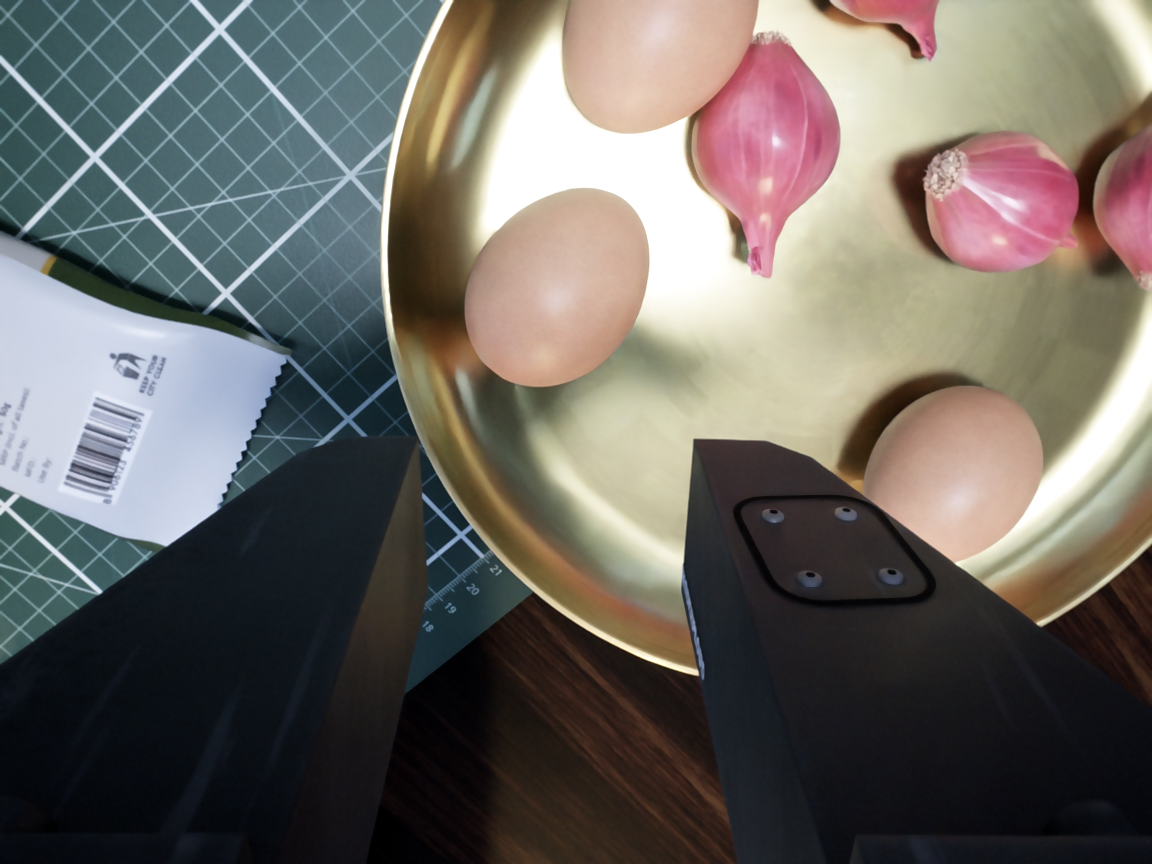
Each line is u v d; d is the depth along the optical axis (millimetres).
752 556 95
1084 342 265
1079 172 250
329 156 244
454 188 242
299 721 71
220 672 77
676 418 267
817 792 66
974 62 240
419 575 123
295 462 114
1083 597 263
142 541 262
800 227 252
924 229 253
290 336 258
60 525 273
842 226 252
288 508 103
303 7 233
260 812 63
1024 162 216
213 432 254
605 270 215
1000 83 242
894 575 91
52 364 233
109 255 250
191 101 239
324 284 254
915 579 92
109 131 240
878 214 252
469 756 305
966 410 236
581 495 273
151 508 258
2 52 233
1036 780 67
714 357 262
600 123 214
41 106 237
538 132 242
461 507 248
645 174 246
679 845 320
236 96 239
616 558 277
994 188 217
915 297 259
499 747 305
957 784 66
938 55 240
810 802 65
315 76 238
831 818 63
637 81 201
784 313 259
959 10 236
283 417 265
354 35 235
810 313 259
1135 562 293
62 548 275
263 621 83
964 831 63
